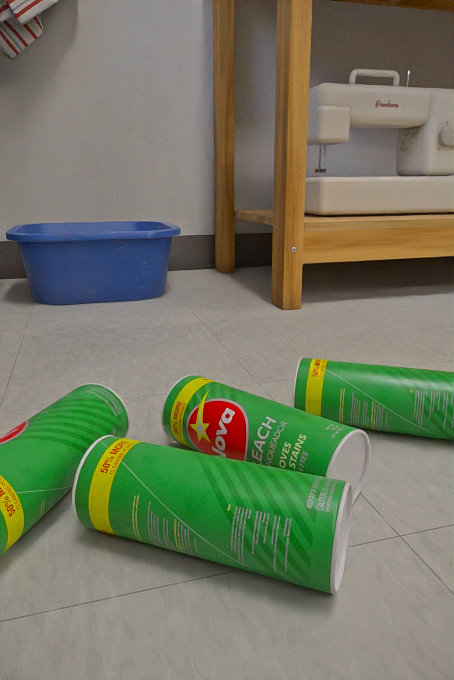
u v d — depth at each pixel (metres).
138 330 0.886
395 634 0.288
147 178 1.403
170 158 1.405
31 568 0.339
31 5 1.114
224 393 0.451
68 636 0.288
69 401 0.435
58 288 1.054
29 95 1.273
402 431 0.499
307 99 0.917
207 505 0.315
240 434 0.415
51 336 0.854
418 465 0.459
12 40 1.144
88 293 1.075
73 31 1.261
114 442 0.365
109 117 1.336
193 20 1.328
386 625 0.294
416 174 1.214
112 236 1.023
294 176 0.949
